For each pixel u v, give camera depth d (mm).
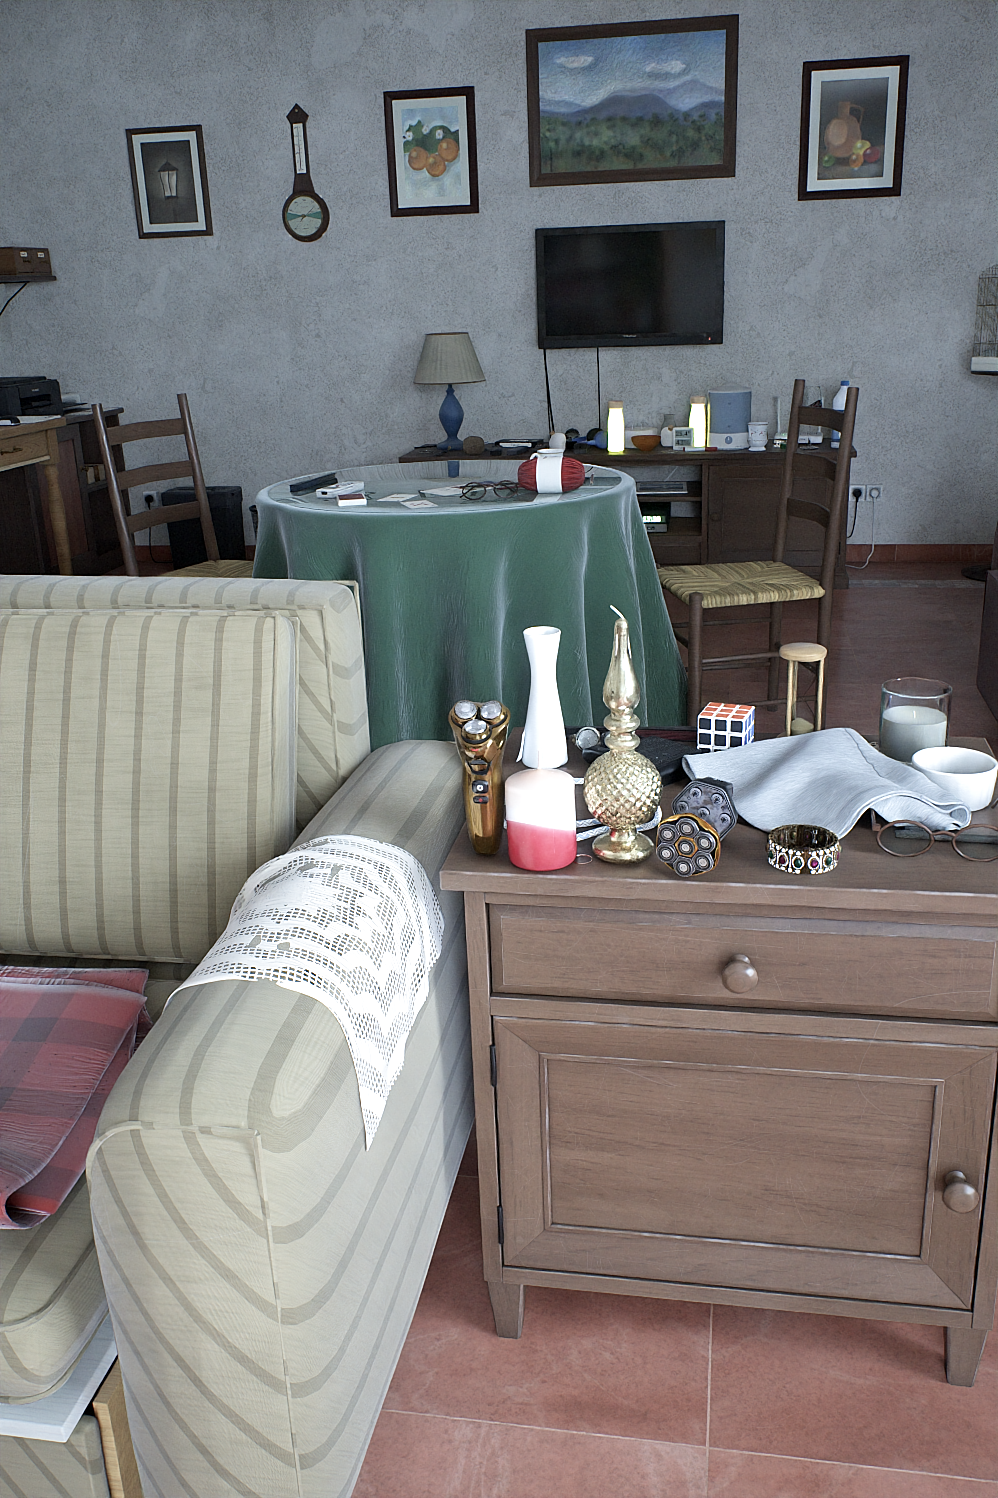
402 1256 1263
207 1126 928
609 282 5236
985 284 4917
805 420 3360
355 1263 1102
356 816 1401
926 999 1258
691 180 5181
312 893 1218
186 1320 958
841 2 4885
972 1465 1322
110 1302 991
